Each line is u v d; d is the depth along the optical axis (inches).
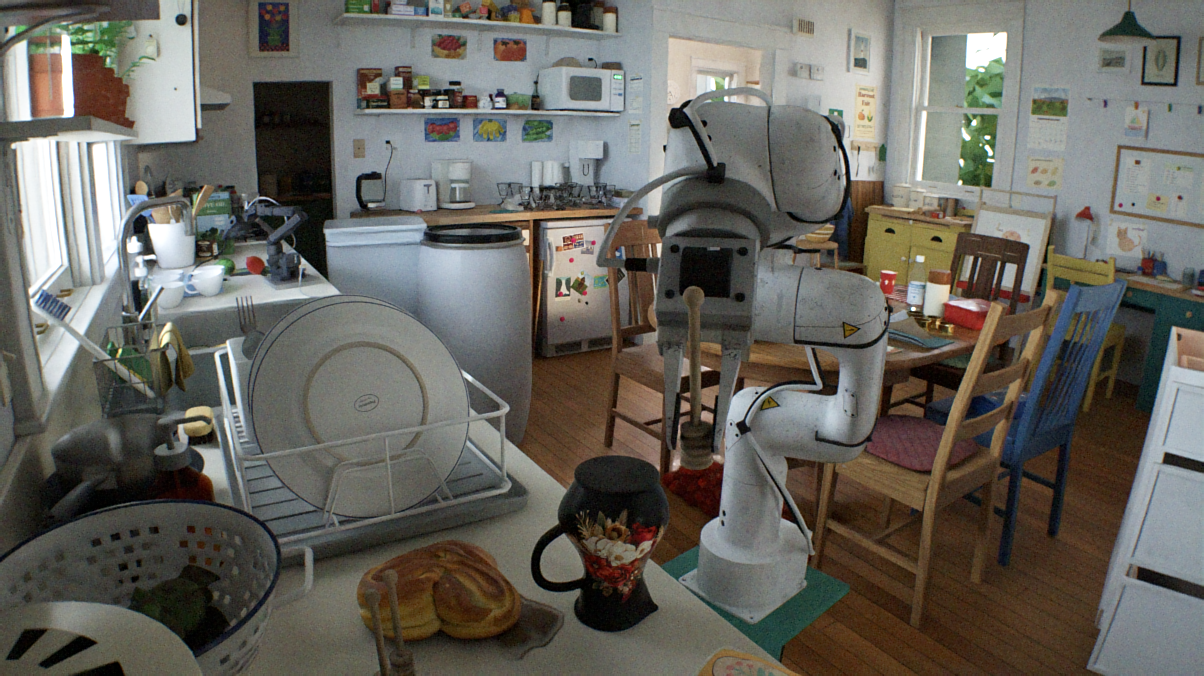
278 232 82.12
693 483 105.52
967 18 187.34
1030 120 177.43
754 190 18.09
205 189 94.55
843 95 205.67
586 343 181.07
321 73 152.15
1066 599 79.59
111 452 33.47
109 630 11.79
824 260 218.21
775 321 26.84
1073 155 168.57
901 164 217.58
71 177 57.72
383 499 31.31
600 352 182.26
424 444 32.45
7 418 28.85
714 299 17.19
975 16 184.97
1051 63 168.90
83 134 36.08
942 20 194.65
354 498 30.70
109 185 89.72
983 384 70.09
